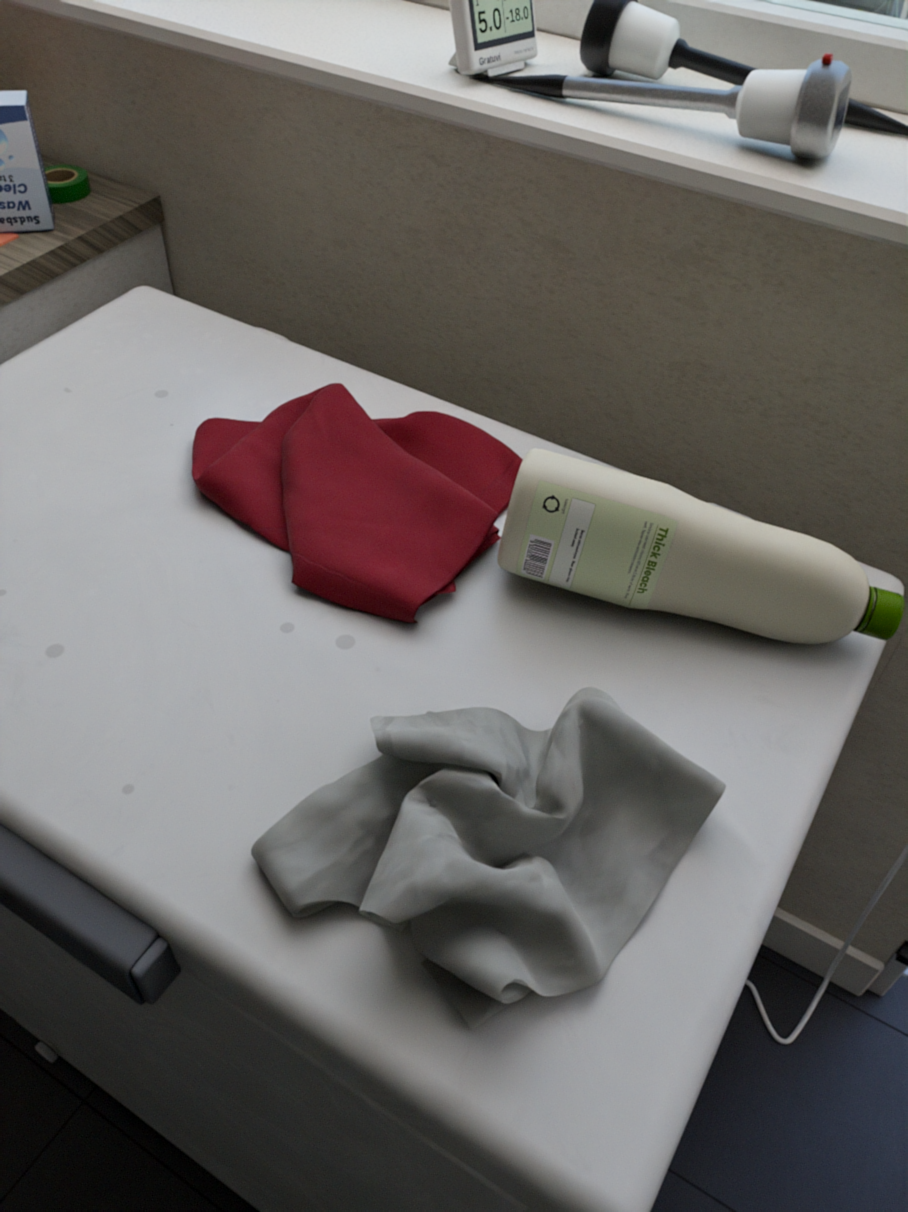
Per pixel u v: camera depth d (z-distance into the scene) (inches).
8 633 27.80
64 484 32.33
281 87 39.78
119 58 43.40
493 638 28.28
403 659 27.62
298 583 29.01
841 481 37.31
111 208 46.15
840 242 31.92
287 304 47.36
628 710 26.64
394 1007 20.92
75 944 22.76
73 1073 52.58
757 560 26.59
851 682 27.66
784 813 24.57
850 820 48.74
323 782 24.74
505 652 27.93
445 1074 20.02
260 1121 31.53
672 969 21.70
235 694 26.57
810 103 29.94
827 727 26.50
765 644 28.48
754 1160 50.78
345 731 25.85
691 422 39.26
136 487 32.35
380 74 36.04
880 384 34.15
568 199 36.10
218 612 28.62
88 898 22.96
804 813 24.74
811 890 53.91
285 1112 28.35
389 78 35.82
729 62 34.53
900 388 33.86
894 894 50.43
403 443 33.50
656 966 21.74
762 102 30.86
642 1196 18.75
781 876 23.58
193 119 43.31
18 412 34.96
